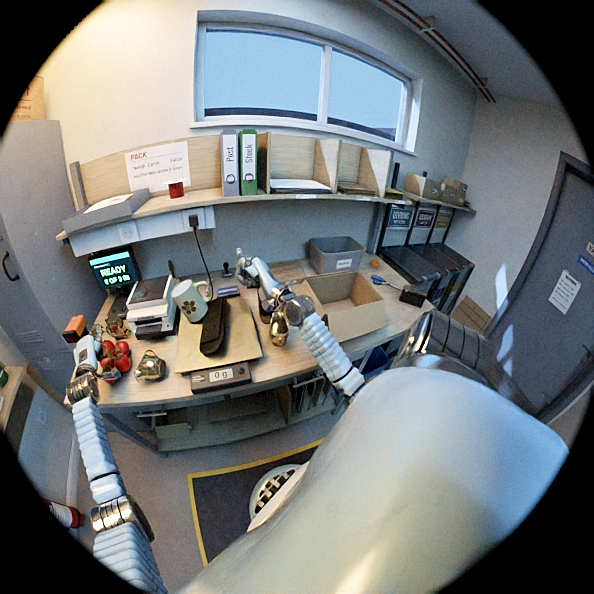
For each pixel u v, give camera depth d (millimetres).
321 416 1294
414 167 1146
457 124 1024
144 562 62
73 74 262
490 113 849
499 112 766
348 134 887
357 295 871
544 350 790
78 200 543
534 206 755
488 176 1095
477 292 1416
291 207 1047
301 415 1149
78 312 590
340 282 858
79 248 515
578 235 449
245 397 1201
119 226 554
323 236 1220
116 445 857
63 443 567
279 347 703
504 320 1225
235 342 650
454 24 340
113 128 512
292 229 1122
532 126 542
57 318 447
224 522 677
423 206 1379
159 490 733
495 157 972
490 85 657
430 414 59
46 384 533
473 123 1046
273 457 1047
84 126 432
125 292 789
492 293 1258
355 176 1023
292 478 274
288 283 996
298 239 1172
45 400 559
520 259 960
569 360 523
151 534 133
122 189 648
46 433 458
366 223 1278
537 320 883
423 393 72
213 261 1056
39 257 365
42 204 359
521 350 1027
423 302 888
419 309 903
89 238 521
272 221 1054
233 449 1061
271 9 436
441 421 54
